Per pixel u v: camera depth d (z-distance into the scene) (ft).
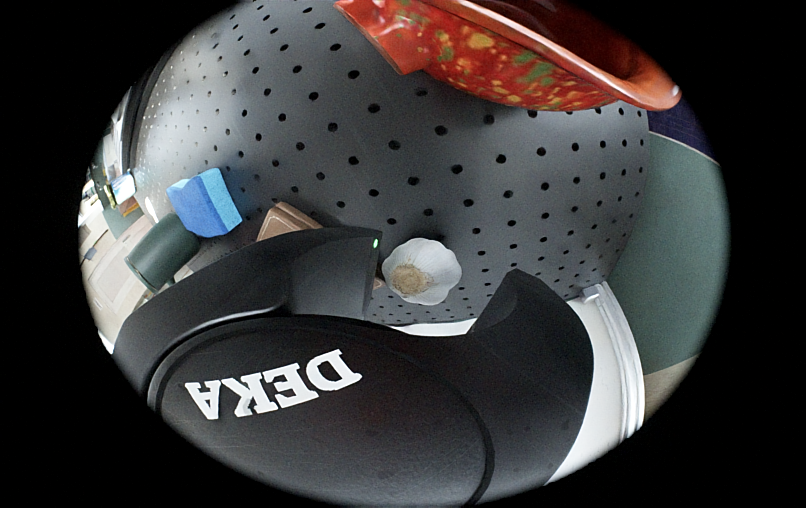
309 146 0.297
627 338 0.261
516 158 0.275
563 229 0.362
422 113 0.245
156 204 0.465
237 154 0.304
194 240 0.548
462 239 0.421
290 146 0.297
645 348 0.463
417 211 0.381
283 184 0.361
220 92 0.176
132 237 2.303
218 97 0.185
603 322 0.413
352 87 0.216
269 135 0.277
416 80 0.203
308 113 0.249
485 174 0.307
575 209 0.325
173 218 0.440
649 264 0.707
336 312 0.237
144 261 0.264
